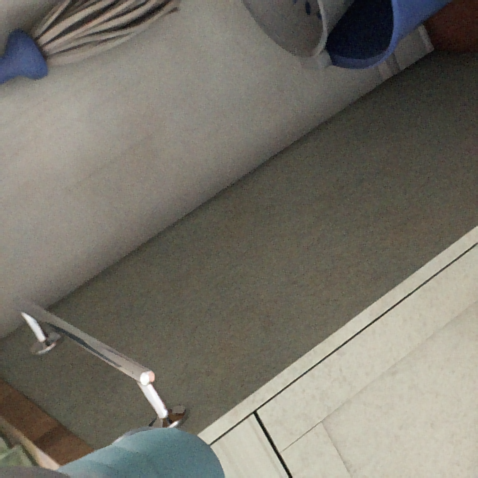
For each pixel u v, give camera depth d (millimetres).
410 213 1667
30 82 1837
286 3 1897
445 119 1883
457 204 1632
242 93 2009
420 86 2040
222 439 1437
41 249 1892
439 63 2092
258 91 2022
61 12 1767
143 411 1517
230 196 1981
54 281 1912
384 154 1868
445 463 1617
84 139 1893
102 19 1775
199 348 1593
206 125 1988
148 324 1714
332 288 1581
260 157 2046
